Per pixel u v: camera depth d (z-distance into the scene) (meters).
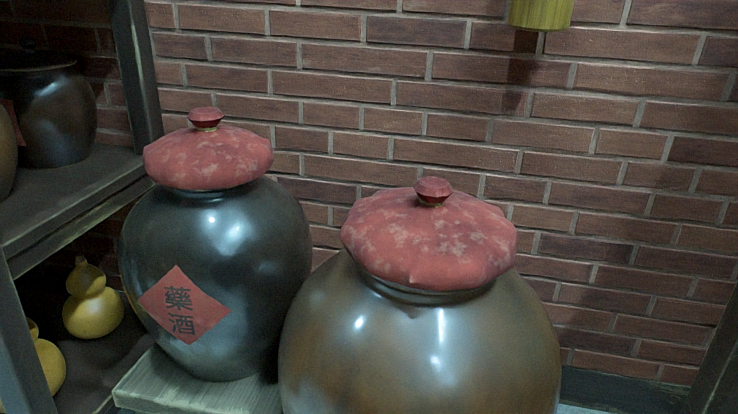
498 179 0.811
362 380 0.538
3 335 0.611
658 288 0.836
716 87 0.690
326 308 0.604
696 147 0.729
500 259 0.550
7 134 0.669
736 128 0.707
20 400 0.654
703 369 0.821
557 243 0.838
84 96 0.792
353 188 0.872
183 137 0.678
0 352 0.619
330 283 0.634
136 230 0.671
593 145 0.760
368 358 0.544
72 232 0.712
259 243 0.670
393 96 0.790
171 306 0.654
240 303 0.666
